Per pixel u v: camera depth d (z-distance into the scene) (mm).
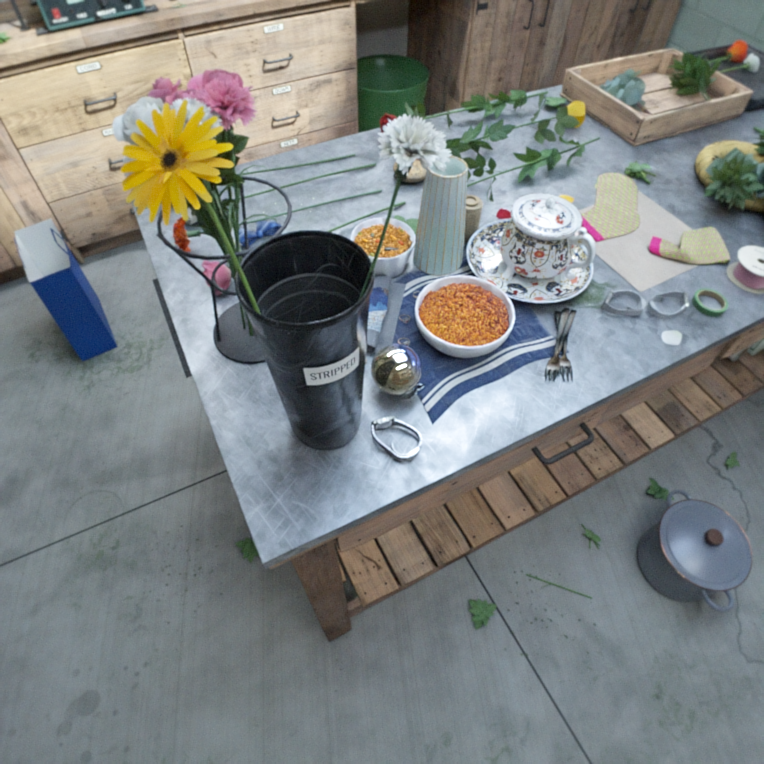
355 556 1350
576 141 1285
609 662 1397
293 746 1278
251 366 857
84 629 1430
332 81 2222
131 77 1851
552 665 1393
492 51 2467
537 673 1382
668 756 1263
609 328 915
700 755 1262
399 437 781
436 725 1309
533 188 1161
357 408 718
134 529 1606
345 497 724
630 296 959
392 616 1468
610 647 1419
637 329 914
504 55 2513
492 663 1397
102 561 1545
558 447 1545
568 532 1616
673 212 1119
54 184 1996
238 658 1397
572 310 905
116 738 1277
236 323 902
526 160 1179
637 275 995
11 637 1410
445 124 1323
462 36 2404
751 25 2506
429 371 853
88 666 1374
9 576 1510
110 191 2125
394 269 959
